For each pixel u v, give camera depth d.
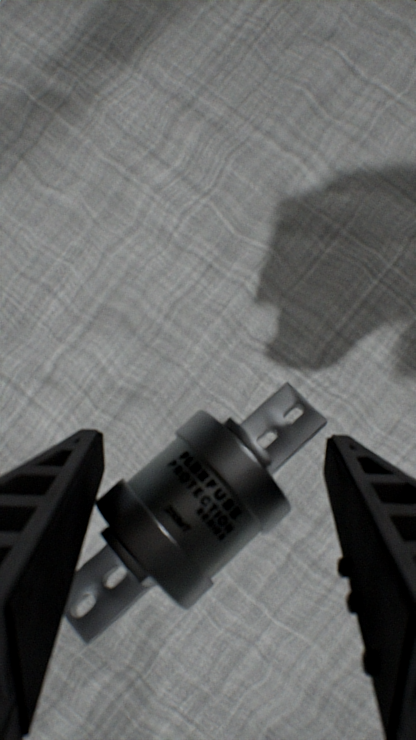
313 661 0.218
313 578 0.220
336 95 0.226
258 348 0.225
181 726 0.222
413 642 0.075
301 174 0.226
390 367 0.220
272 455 0.126
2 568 0.079
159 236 0.231
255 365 0.225
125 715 0.224
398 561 0.083
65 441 0.124
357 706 0.216
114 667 0.225
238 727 0.220
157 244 0.231
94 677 0.226
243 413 0.225
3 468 0.233
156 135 0.233
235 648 0.221
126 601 0.118
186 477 0.115
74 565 0.107
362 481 0.109
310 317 0.224
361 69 0.226
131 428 0.229
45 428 0.232
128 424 0.229
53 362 0.233
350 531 0.107
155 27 0.234
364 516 0.098
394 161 0.223
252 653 0.221
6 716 0.076
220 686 0.221
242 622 0.221
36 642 0.085
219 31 0.232
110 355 0.231
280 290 0.225
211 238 0.229
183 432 0.122
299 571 0.220
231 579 0.222
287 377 0.224
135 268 0.231
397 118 0.224
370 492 0.104
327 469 0.130
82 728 0.225
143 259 0.231
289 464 0.222
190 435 0.119
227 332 0.227
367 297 0.222
